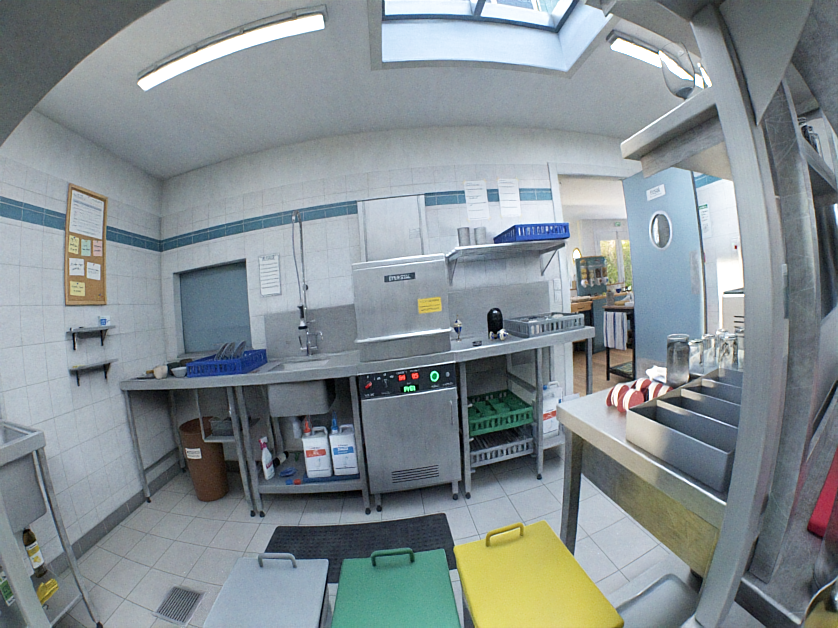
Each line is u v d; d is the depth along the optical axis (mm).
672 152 370
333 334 2590
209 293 2657
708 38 129
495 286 2710
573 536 753
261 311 2566
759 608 105
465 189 2684
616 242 7222
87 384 1427
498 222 2709
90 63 879
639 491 506
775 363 117
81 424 1308
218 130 2048
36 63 79
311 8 1234
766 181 115
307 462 2035
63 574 774
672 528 393
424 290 1960
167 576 1175
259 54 1456
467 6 1739
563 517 776
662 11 408
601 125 2588
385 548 1608
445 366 1962
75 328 1327
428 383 1955
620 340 3338
